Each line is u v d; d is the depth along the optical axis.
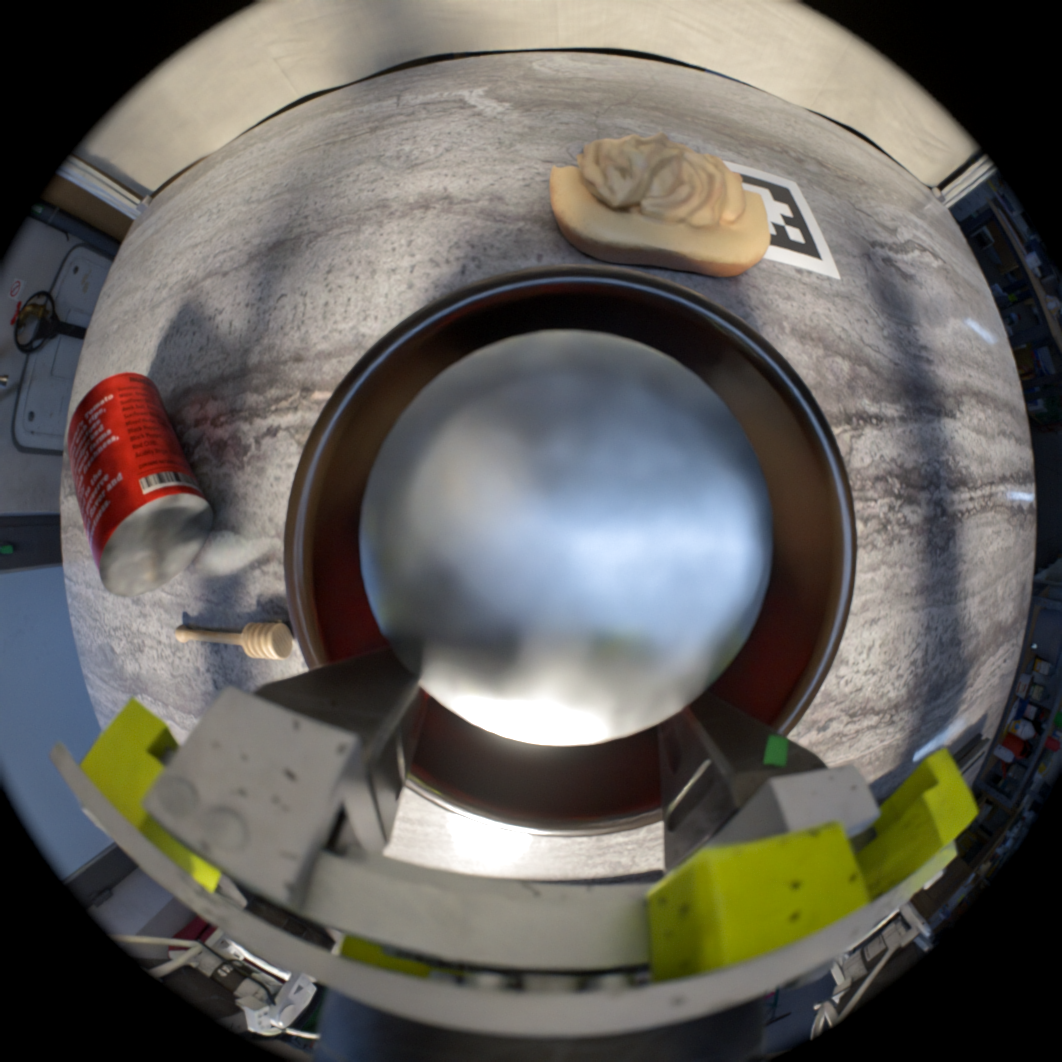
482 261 0.189
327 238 0.192
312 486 0.121
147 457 0.140
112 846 0.287
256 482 0.198
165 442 0.157
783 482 0.144
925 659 0.180
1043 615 0.483
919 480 0.178
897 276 0.172
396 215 0.190
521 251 0.187
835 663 0.185
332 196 0.191
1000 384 0.163
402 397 0.144
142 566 0.151
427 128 0.187
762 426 0.140
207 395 0.199
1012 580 0.169
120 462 0.125
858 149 0.163
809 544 0.133
